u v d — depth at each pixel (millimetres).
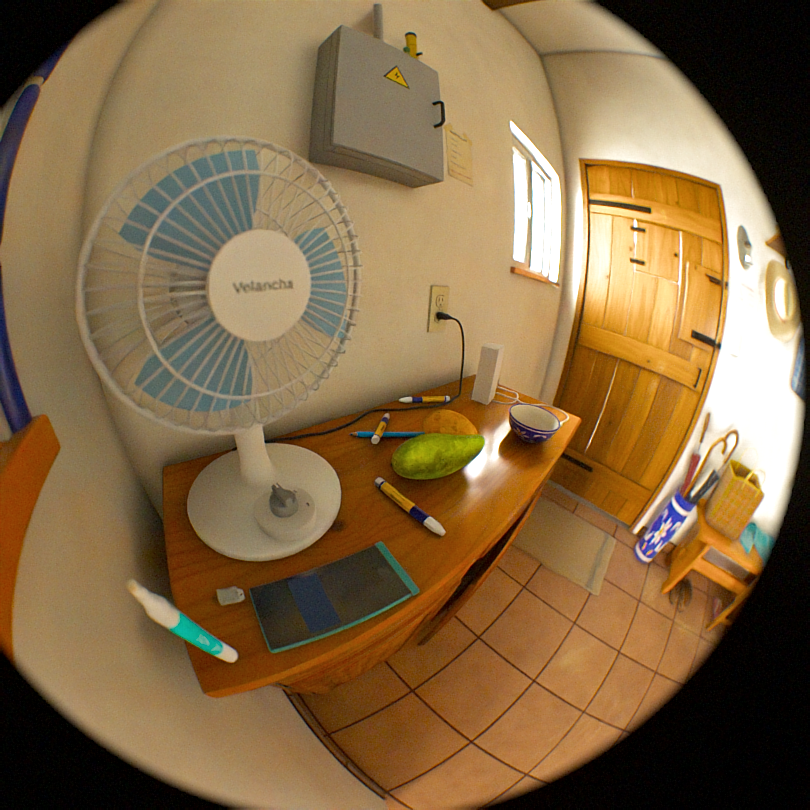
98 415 247
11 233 55
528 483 337
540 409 470
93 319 245
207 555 225
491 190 596
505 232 691
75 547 107
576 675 312
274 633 153
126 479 288
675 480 658
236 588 192
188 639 88
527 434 412
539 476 348
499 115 512
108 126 136
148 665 93
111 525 191
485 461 395
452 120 438
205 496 281
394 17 214
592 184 801
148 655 106
